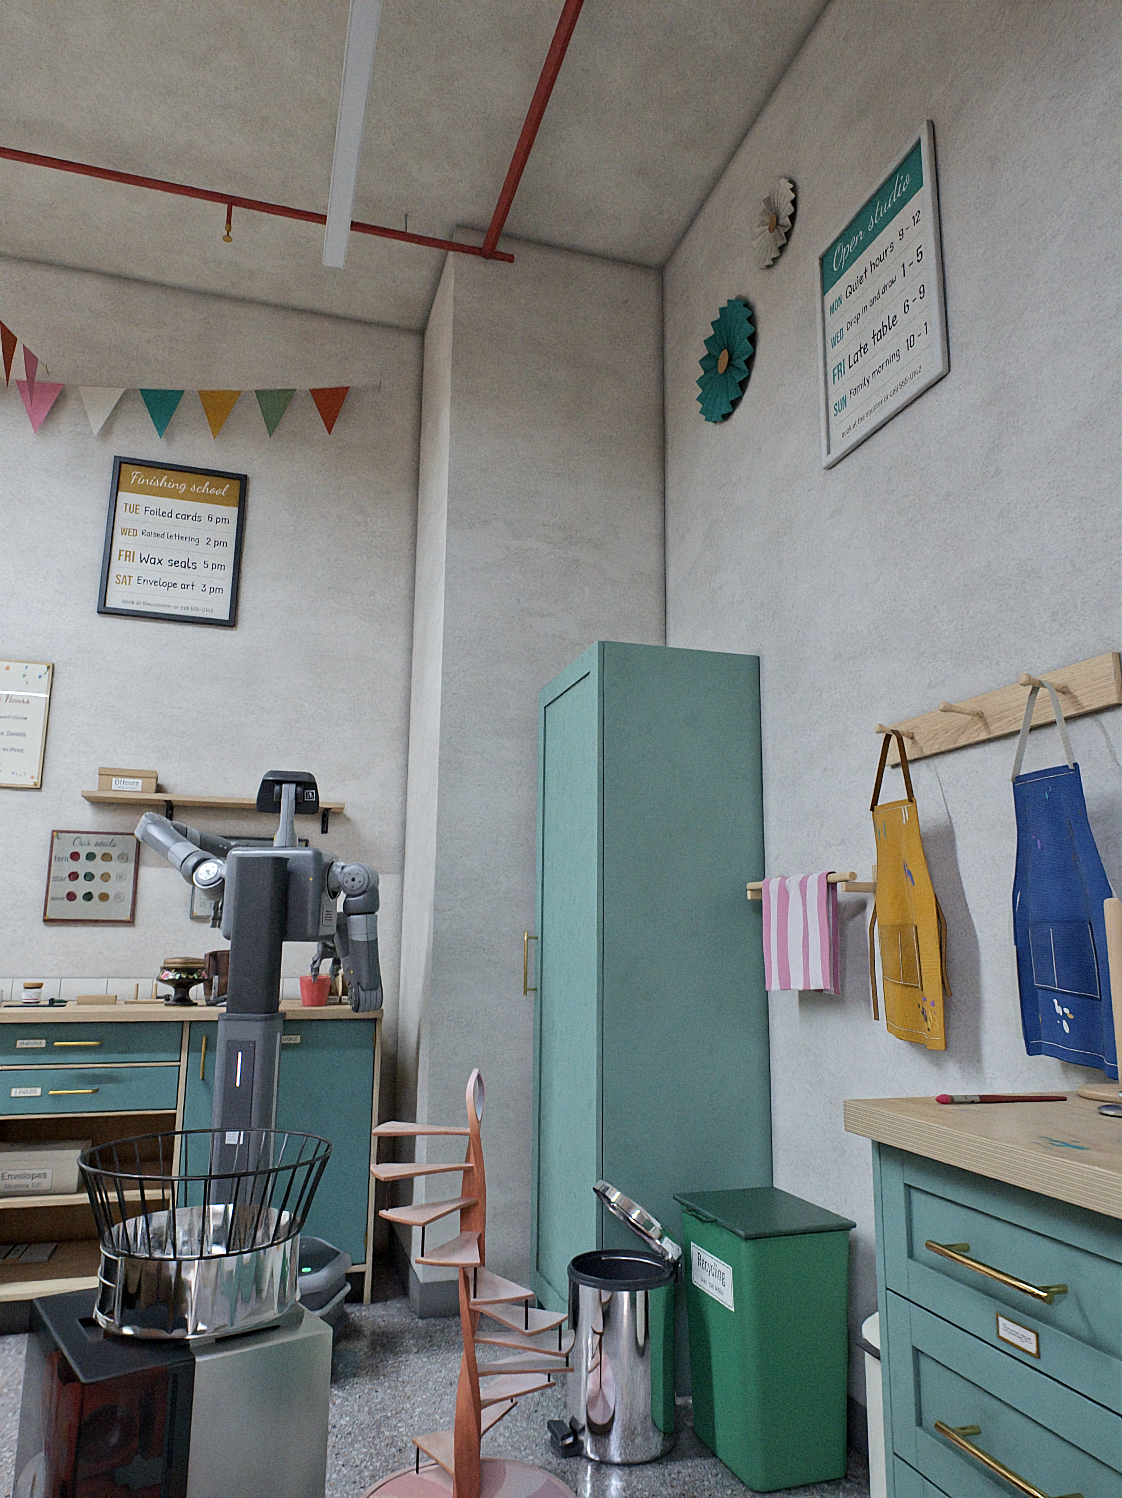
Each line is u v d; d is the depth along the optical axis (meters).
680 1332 2.569
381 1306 3.142
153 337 4.021
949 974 2.083
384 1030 3.829
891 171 2.438
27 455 3.804
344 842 3.905
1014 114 2.057
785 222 2.961
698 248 3.616
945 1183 1.224
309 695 3.961
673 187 3.518
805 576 2.746
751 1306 2.141
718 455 3.340
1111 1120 1.228
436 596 3.599
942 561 2.189
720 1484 2.126
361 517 4.147
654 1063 2.669
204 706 3.838
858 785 2.442
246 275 4.006
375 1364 2.711
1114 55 1.812
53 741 3.662
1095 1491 0.998
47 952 3.541
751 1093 2.734
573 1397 2.279
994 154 2.108
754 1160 2.704
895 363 2.386
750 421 3.128
